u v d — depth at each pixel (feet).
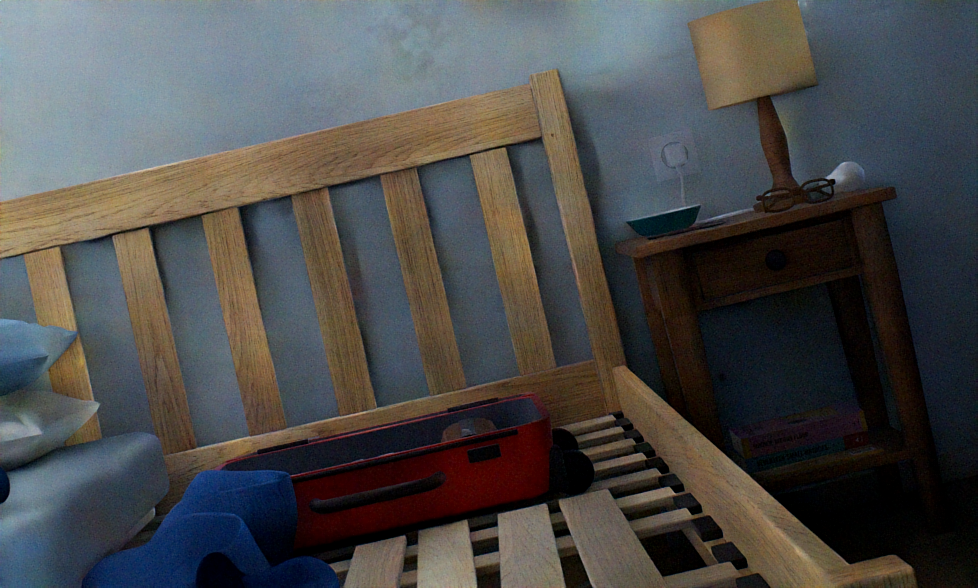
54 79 10.569
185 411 10.213
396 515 7.480
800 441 9.428
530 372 10.227
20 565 6.666
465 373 10.393
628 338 10.409
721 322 10.415
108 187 10.319
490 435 7.476
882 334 9.140
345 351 10.243
